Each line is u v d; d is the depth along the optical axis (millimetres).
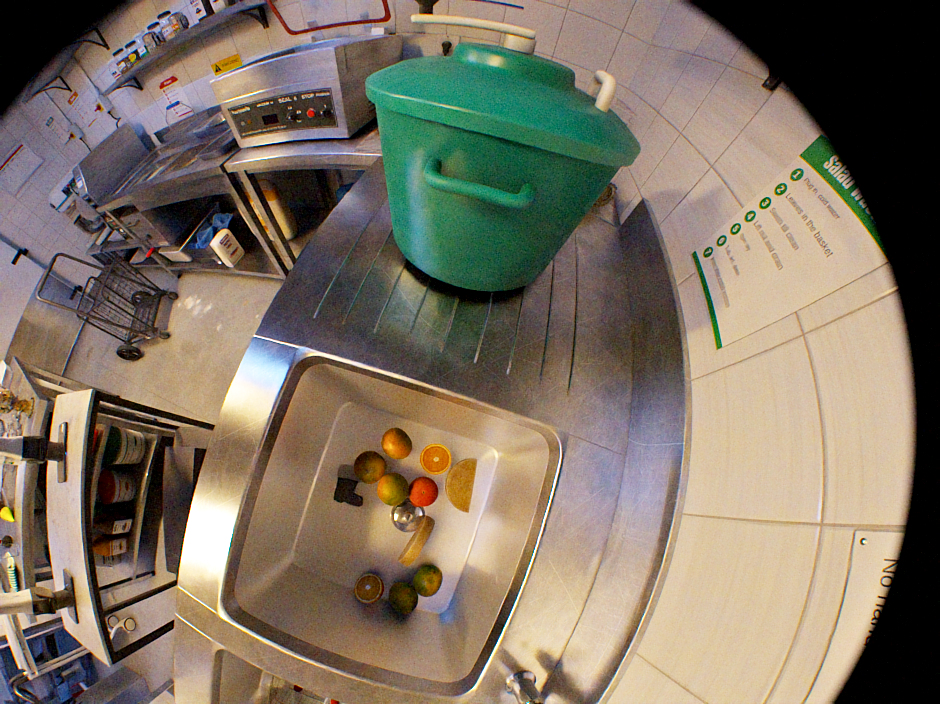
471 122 130
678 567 197
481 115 121
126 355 1266
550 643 301
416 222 295
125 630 999
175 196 692
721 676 72
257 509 395
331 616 443
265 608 384
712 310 210
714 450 197
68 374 1390
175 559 912
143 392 1328
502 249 284
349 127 467
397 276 407
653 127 240
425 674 340
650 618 197
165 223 958
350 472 638
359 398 620
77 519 383
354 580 599
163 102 441
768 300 114
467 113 123
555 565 326
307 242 1301
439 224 275
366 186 462
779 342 107
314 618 416
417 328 390
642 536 262
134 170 662
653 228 316
